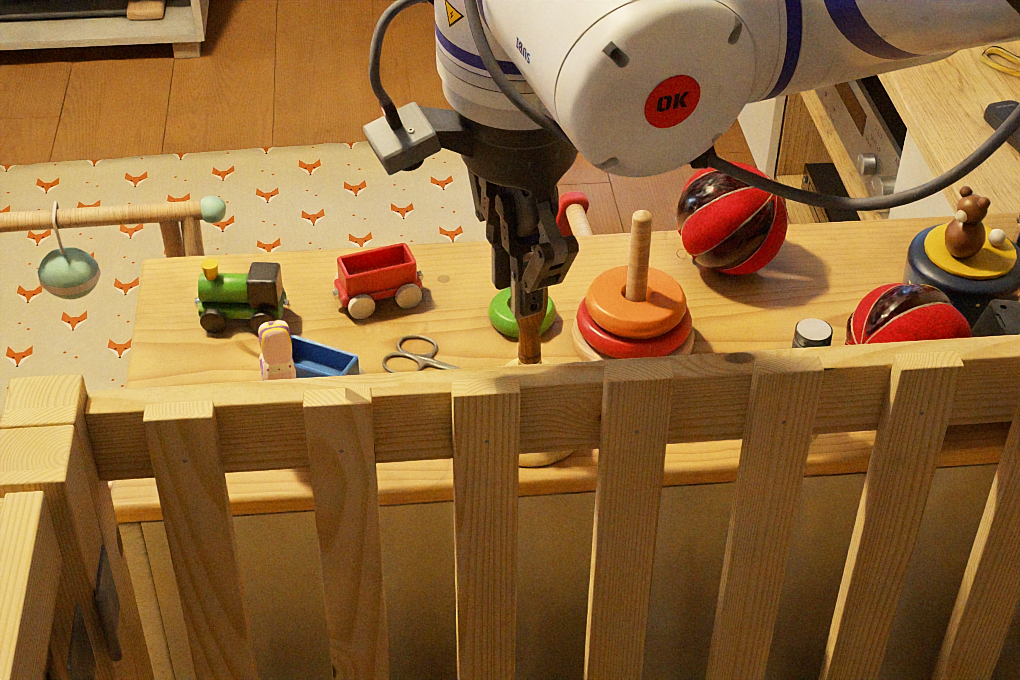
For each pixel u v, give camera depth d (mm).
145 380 1162
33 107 2772
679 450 1111
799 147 2405
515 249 973
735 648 1118
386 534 1108
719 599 1094
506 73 849
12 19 2883
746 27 715
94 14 2893
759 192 1216
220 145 2681
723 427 988
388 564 1130
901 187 1805
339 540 997
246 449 956
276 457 963
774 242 1228
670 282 1181
